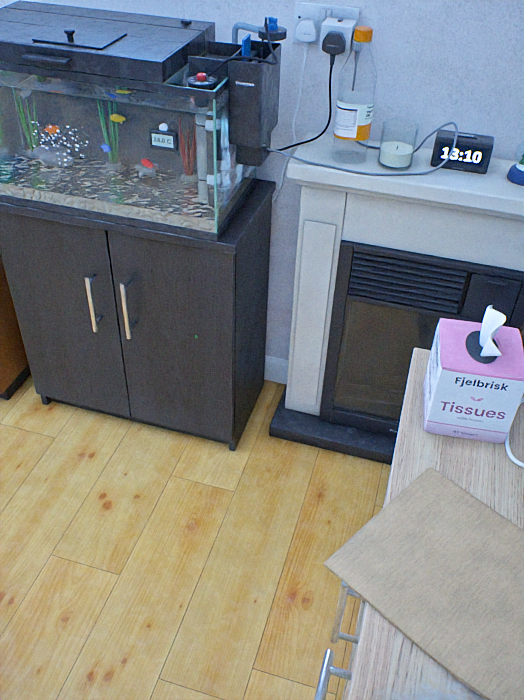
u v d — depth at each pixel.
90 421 2.050
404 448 0.938
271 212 1.798
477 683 0.681
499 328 0.886
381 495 1.868
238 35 1.574
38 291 1.772
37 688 1.443
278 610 1.597
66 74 1.356
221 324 1.659
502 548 0.812
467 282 1.612
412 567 0.789
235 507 1.822
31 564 1.671
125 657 1.500
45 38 1.360
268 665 1.496
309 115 1.642
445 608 0.750
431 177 1.469
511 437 0.960
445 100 1.531
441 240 1.565
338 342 1.818
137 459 1.941
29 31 1.410
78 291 1.730
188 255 1.558
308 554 1.717
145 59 1.291
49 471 1.897
